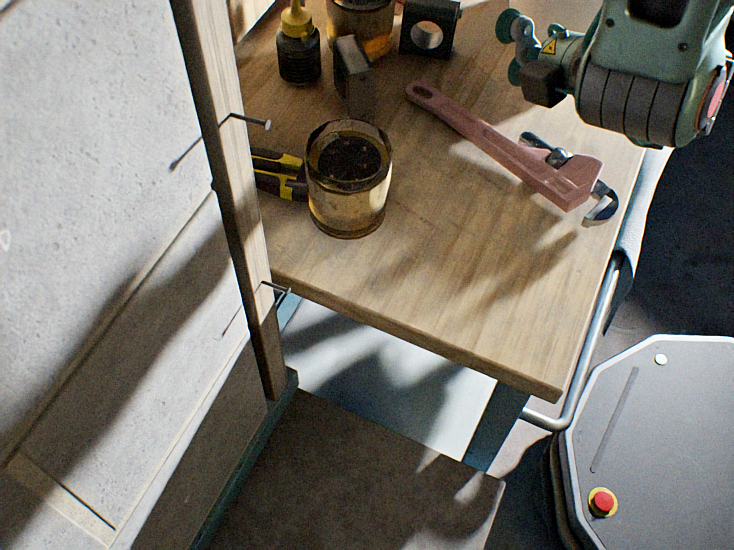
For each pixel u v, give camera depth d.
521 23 0.648
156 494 0.580
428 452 0.827
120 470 0.499
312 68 0.800
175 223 0.437
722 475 1.189
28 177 0.302
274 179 0.716
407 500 0.796
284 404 0.838
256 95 0.804
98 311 0.393
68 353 0.382
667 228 1.793
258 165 0.725
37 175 0.307
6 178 0.290
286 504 0.791
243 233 0.532
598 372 1.288
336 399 1.195
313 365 1.220
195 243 0.473
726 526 1.144
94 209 0.354
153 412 0.513
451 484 0.807
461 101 0.807
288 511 0.787
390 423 1.175
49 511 0.428
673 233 1.785
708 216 1.817
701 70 0.431
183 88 0.388
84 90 0.314
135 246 0.404
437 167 0.752
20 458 0.379
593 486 1.174
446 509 0.792
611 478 1.182
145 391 0.488
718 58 0.442
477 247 0.696
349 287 0.667
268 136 0.770
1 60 0.265
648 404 1.256
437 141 0.772
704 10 0.391
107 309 0.401
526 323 0.650
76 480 0.444
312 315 1.276
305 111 0.792
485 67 0.839
